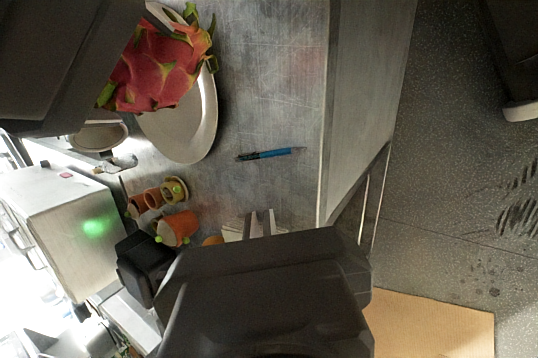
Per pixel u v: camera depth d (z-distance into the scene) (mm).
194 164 490
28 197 724
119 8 124
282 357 77
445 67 893
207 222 548
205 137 421
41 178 860
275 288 107
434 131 988
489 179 947
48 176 875
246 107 361
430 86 939
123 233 839
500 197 949
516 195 920
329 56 278
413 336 1429
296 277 111
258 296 104
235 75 350
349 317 90
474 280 1123
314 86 291
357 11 340
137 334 1808
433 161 1031
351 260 120
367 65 442
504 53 670
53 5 101
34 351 1998
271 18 289
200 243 605
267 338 80
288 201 386
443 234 1121
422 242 1191
